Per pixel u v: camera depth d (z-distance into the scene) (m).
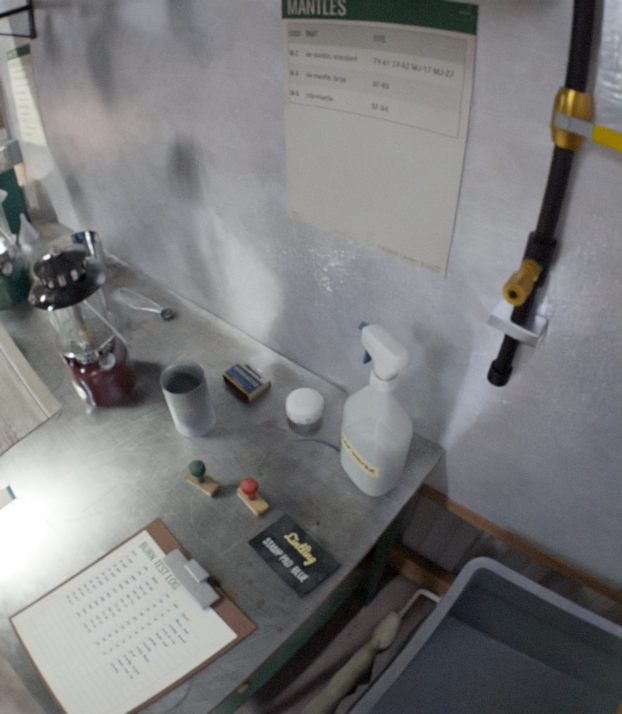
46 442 0.746
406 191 0.531
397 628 0.675
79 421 0.786
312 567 0.586
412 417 0.758
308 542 0.615
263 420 0.796
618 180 0.353
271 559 0.595
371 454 0.610
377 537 0.630
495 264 0.507
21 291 1.057
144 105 0.765
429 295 0.600
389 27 0.412
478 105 0.410
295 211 0.673
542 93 0.357
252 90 0.589
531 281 0.397
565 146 0.341
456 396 0.665
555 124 0.322
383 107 0.482
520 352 0.547
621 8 0.248
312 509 0.668
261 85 0.574
